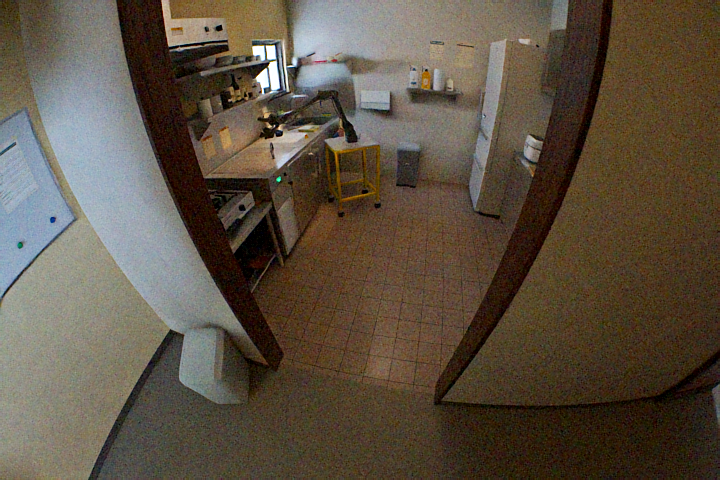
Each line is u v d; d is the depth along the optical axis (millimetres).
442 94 2524
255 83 2001
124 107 477
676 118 224
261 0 1711
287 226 2066
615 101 272
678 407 845
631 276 483
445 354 1540
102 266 1039
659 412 897
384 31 2176
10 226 487
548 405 1140
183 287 1045
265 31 1958
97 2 254
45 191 646
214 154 1832
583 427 1034
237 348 1388
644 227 391
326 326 1728
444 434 1172
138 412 1161
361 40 2290
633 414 974
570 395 1018
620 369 784
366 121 2946
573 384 927
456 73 2323
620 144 314
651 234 393
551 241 496
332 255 2250
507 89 1754
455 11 1859
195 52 1046
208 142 1733
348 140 2293
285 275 2086
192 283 990
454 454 1082
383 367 1499
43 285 682
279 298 1910
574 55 294
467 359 888
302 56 2512
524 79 1647
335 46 2381
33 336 604
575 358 777
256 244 2116
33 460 389
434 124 2785
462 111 2595
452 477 990
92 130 542
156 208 721
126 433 1036
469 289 1925
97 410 915
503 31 1860
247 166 1834
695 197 286
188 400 1285
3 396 361
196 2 1105
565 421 1095
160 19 396
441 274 2053
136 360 1273
